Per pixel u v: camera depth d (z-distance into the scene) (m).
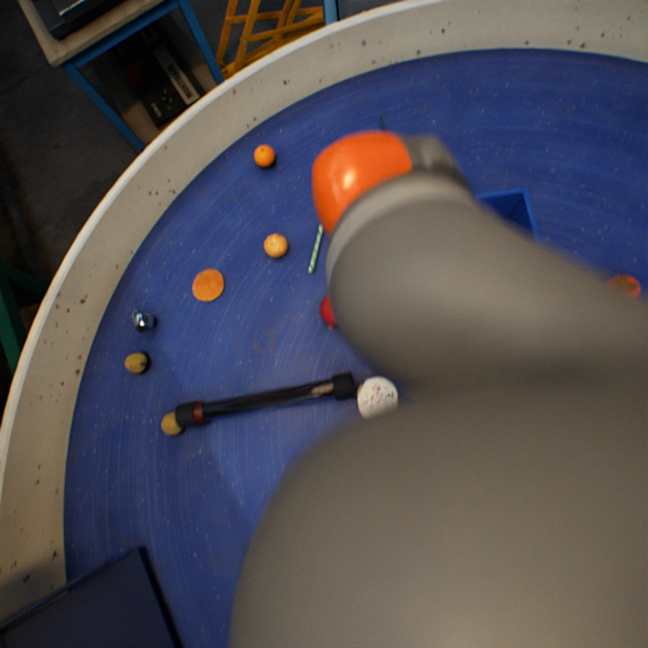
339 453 0.101
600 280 0.160
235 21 1.962
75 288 0.861
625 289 0.156
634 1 0.829
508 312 0.163
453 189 0.241
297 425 0.781
